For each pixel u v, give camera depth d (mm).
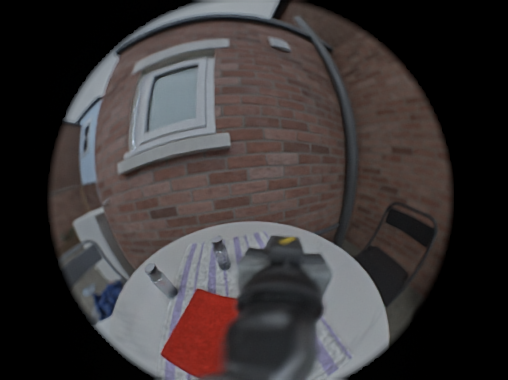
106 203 334
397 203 263
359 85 357
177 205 524
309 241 311
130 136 350
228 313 124
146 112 359
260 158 558
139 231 494
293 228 400
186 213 546
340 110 573
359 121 599
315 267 63
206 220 582
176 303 130
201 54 287
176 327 74
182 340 54
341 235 815
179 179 492
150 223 504
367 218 740
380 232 565
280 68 403
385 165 477
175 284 178
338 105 556
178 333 64
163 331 58
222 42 238
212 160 509
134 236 488
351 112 479
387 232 483
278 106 495
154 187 465
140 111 334
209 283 196
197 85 392
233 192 575
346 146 650
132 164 352
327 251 250
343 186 771
